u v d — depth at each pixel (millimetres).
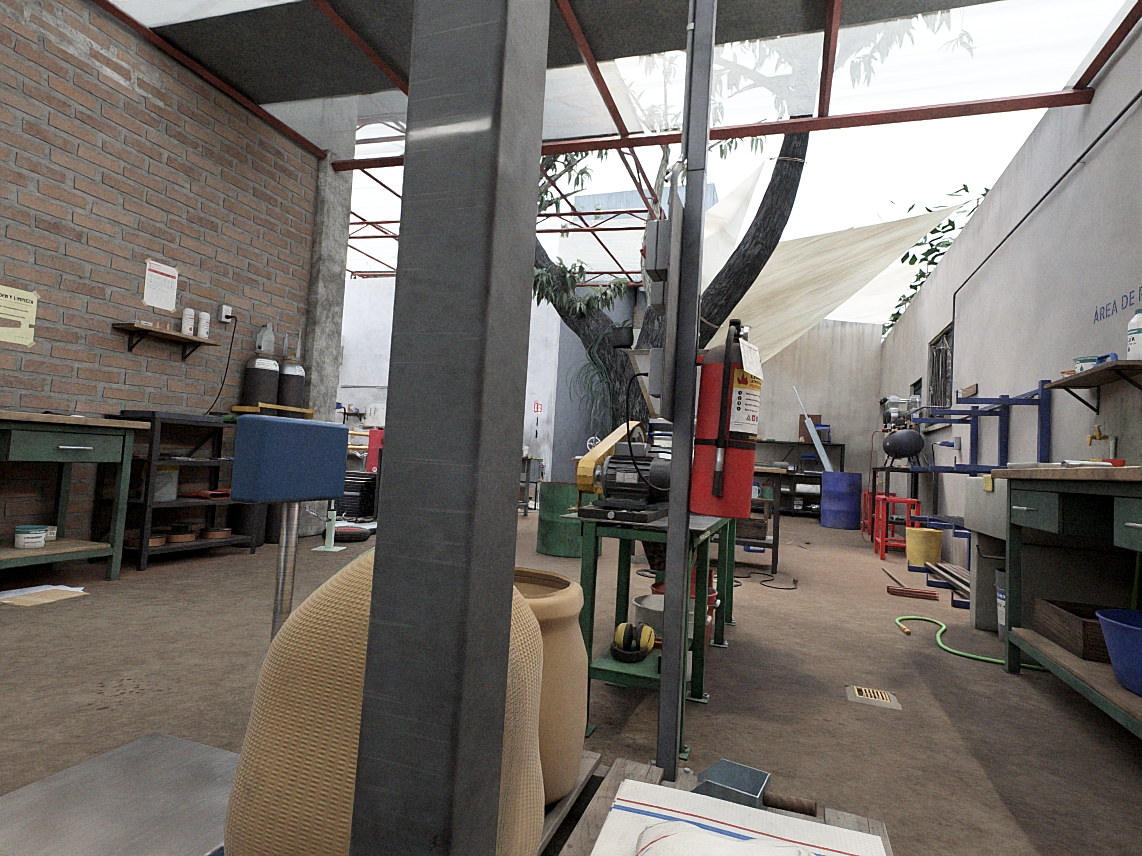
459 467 209
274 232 5004
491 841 231
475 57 218
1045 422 3888
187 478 4369
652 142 4460
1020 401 3944
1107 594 2711
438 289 217
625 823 1054
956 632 3317
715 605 2570
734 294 6734
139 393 4034
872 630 3233
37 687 1932
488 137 214
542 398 12528
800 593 4102
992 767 1764
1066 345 3727
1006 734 2005
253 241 4813
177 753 1410
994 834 1431
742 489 1502
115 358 3888
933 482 6298
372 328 14100
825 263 7014
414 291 220
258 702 850
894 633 3202
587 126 7095
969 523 3464
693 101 1642
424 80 225
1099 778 1752
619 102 6565
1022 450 4344
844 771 1673
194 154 4338
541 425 12493
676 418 1597
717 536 5088
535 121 243
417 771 206
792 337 7149
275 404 4772
